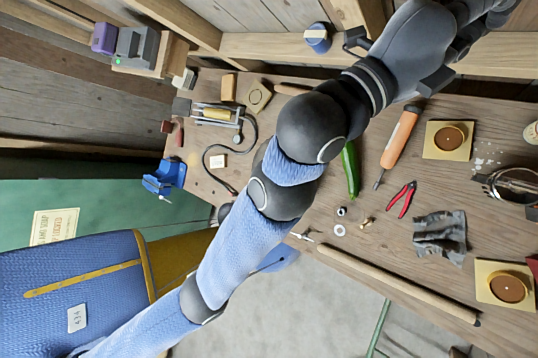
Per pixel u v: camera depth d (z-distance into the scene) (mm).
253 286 2013
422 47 225
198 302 537
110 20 1059
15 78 1321
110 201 1445
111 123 1764
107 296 785
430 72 243
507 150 593
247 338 2025
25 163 1294
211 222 2298
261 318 1959
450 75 239
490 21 282
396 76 241
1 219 1081
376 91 239
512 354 574
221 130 1103
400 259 705
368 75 241
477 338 608
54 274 735
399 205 712
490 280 568
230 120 1077
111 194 1439
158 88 1973
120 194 1482
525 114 579
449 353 1296
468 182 630
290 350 1813
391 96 247
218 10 714
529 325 561
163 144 2151
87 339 728
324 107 232
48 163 1387
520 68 456
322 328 1690
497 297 569
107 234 888
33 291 683
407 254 696
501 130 600
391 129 731
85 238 841
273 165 275
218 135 1112
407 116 670
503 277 561
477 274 601
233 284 449
